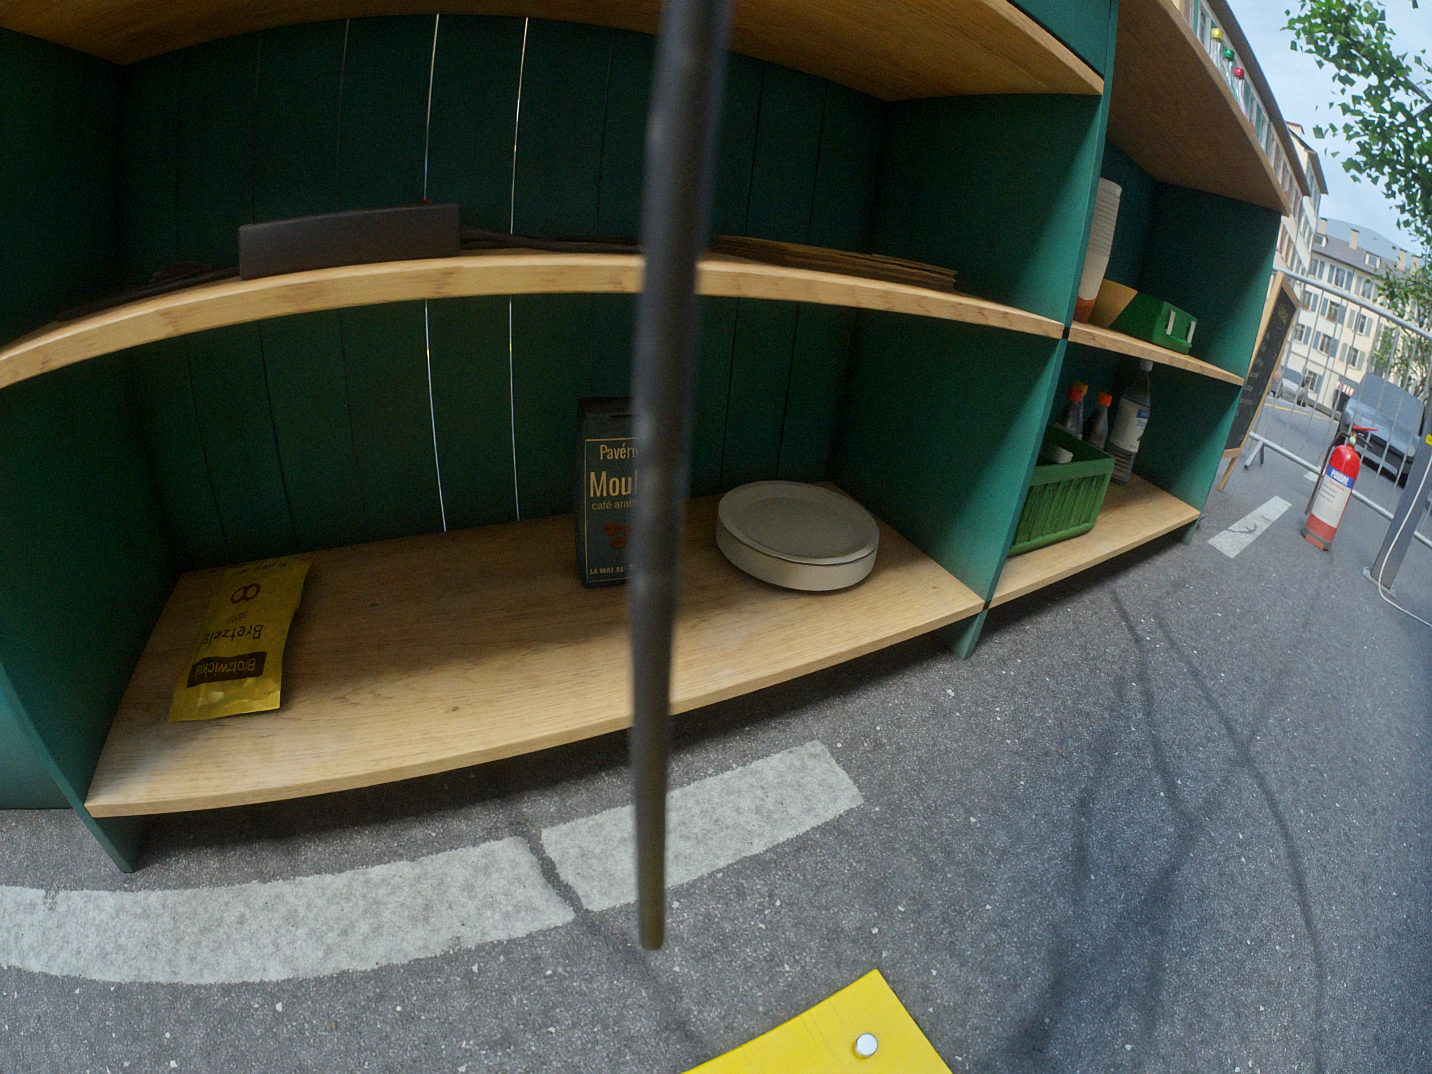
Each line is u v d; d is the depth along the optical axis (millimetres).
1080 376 1328
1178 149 867
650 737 88
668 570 75
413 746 423
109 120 252
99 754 281
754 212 743
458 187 549
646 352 62
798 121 706
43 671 220
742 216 738
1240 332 1061
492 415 694
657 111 52
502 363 671
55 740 218
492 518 754
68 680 255
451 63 475
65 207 220
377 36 415
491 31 478
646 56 576
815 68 646
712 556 759
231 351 479
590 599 643
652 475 68
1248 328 1039
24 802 233
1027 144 562
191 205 380
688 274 59
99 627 322
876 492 923
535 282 311
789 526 777
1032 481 789
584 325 704
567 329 695
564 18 500
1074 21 394
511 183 578
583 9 476
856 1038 342
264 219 441
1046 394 616
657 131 52
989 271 658
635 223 674
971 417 726
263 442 543
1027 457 654
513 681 513
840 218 810
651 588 75
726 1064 319
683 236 56
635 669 82
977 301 553
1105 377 1400
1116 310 864
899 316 818
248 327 481
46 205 189
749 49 601
